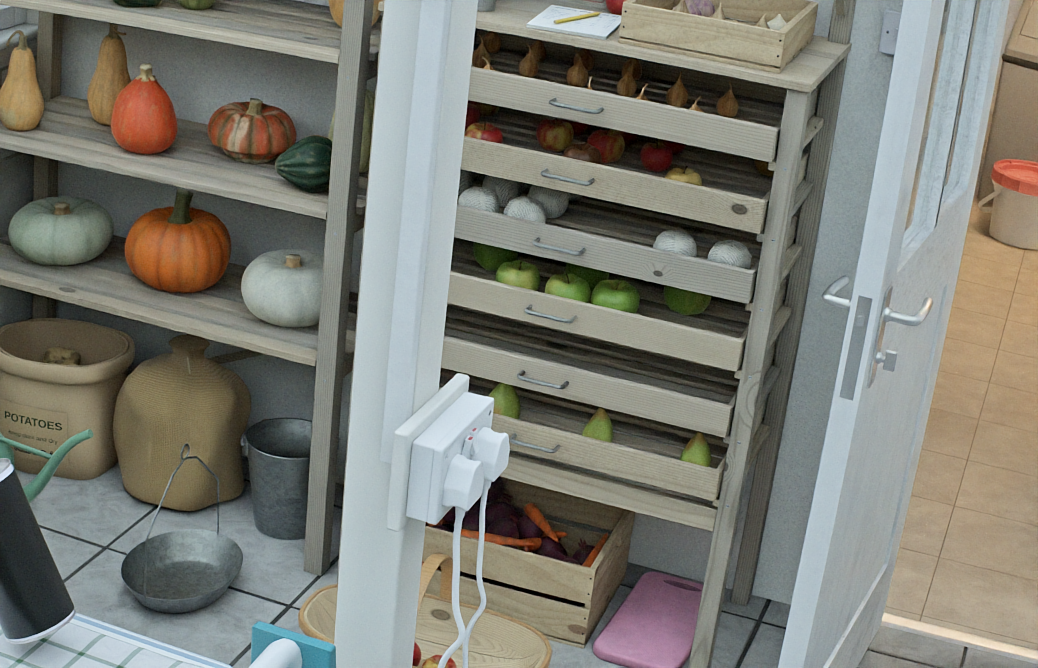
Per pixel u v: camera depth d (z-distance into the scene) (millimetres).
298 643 1749
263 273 3729
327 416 3662
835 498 2870
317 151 3551
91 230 3916
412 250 1701
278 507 3892
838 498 2868
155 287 3856
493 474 1831
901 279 2885
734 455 3342
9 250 4009
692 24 3107
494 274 3580
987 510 4453
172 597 3645
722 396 3460
